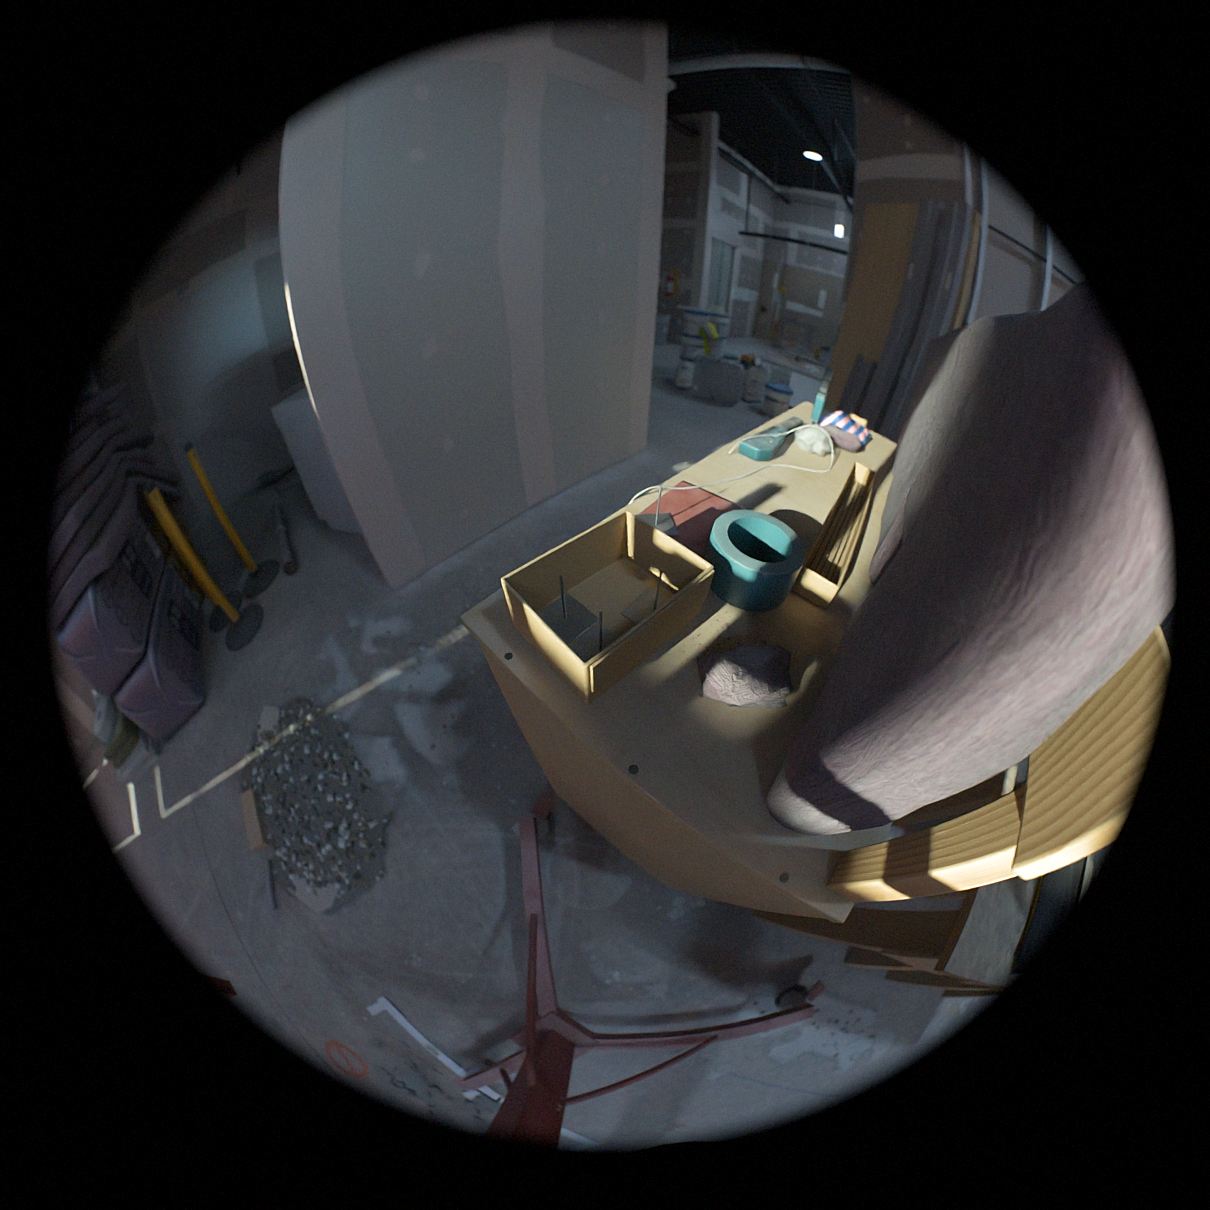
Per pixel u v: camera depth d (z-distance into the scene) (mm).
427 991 477
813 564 444
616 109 647
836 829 187
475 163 621
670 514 507
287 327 1938
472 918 689
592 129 711
